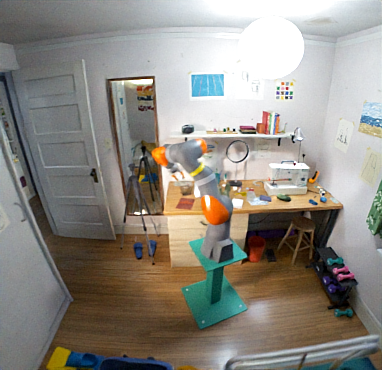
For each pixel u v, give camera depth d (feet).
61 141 6.752
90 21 4.596
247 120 7.024
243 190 7.129
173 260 7.035
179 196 6.825
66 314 5.442
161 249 8.118
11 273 3.795
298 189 6.668
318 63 6.165
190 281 6.729
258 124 6.757
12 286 3.687
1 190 3.702
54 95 6.088
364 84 4.962
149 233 8.959
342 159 6.188
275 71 3.660
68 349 4.550
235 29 5.778
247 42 3.518
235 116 6.964
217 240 4.696
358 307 5.119
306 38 5.837
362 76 4.994
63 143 6.817
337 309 5.197
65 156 7.025
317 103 6.747
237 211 6.065
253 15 4.540
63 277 6.684
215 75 6.387
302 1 3.470
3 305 3.406
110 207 8.428
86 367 4.096
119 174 7.808
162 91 6.580
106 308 5.740
